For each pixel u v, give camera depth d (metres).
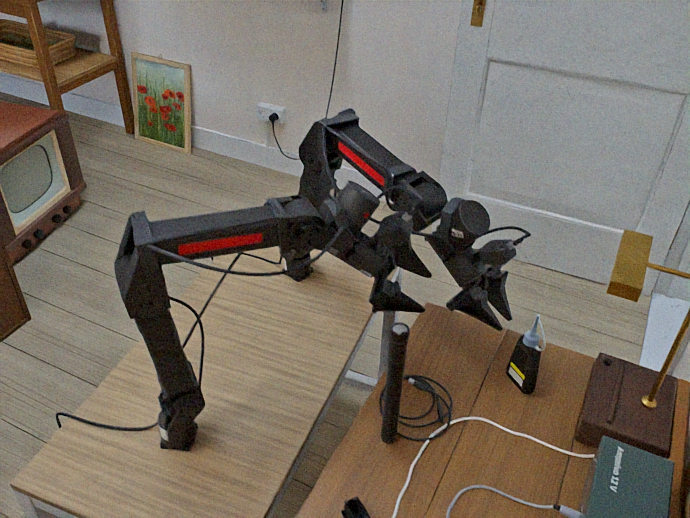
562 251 2.507
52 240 2.659
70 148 2.680
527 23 2.100
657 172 2.198
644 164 2.196
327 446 1.896
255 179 3.080
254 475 1.099
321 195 1.331
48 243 2.642
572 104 2.186
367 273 1.043
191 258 0.916
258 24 2.767
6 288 2.154
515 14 2.101
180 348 1.007
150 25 3.038
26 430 1.915
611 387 1.082
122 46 3.190
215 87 3.063
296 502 1.751
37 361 2.132
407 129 2.715
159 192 2.968
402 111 2.679
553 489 0.990
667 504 0.868
